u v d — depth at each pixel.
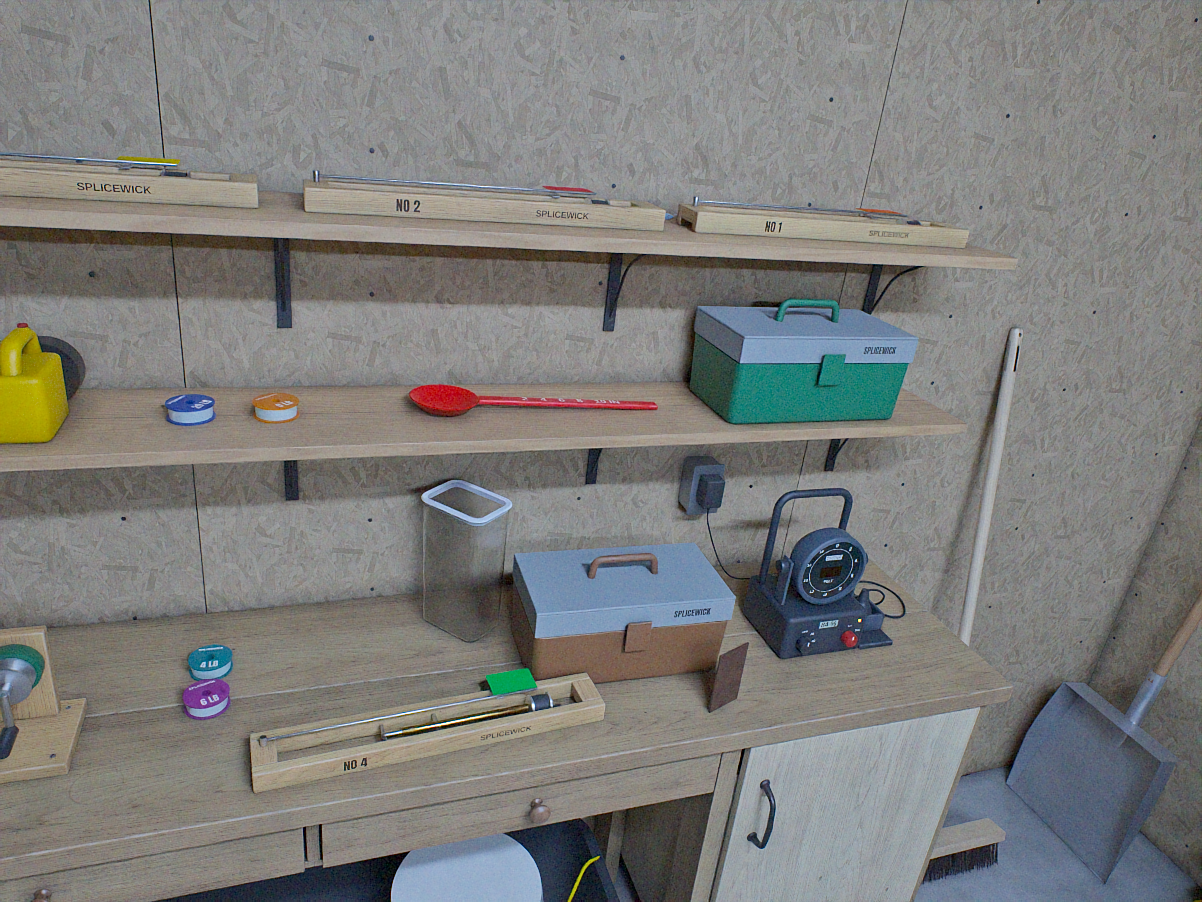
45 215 0.995
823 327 1.514
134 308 1.297
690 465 1.723
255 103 1.236
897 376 1.545
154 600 1.503
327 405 1.362
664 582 1.494
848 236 1.447
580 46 1.349
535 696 1.376
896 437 1.914
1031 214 1.777
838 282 1.691
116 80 1.171
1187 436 2.249
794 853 1.601
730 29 1.414
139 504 1.424
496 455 1.604
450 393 1.433
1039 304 1.888
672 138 1.459
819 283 1.678
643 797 1.420
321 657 1.460
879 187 1.632
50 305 1.258
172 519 1.453
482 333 1.494
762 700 1.482
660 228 1.331
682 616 1.457
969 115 1.630
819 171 1.576
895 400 1.570
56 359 1.172
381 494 1.560
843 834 1.628
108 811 1.129
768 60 1.457
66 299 1.262
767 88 1.477
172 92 1.197
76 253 1.241
